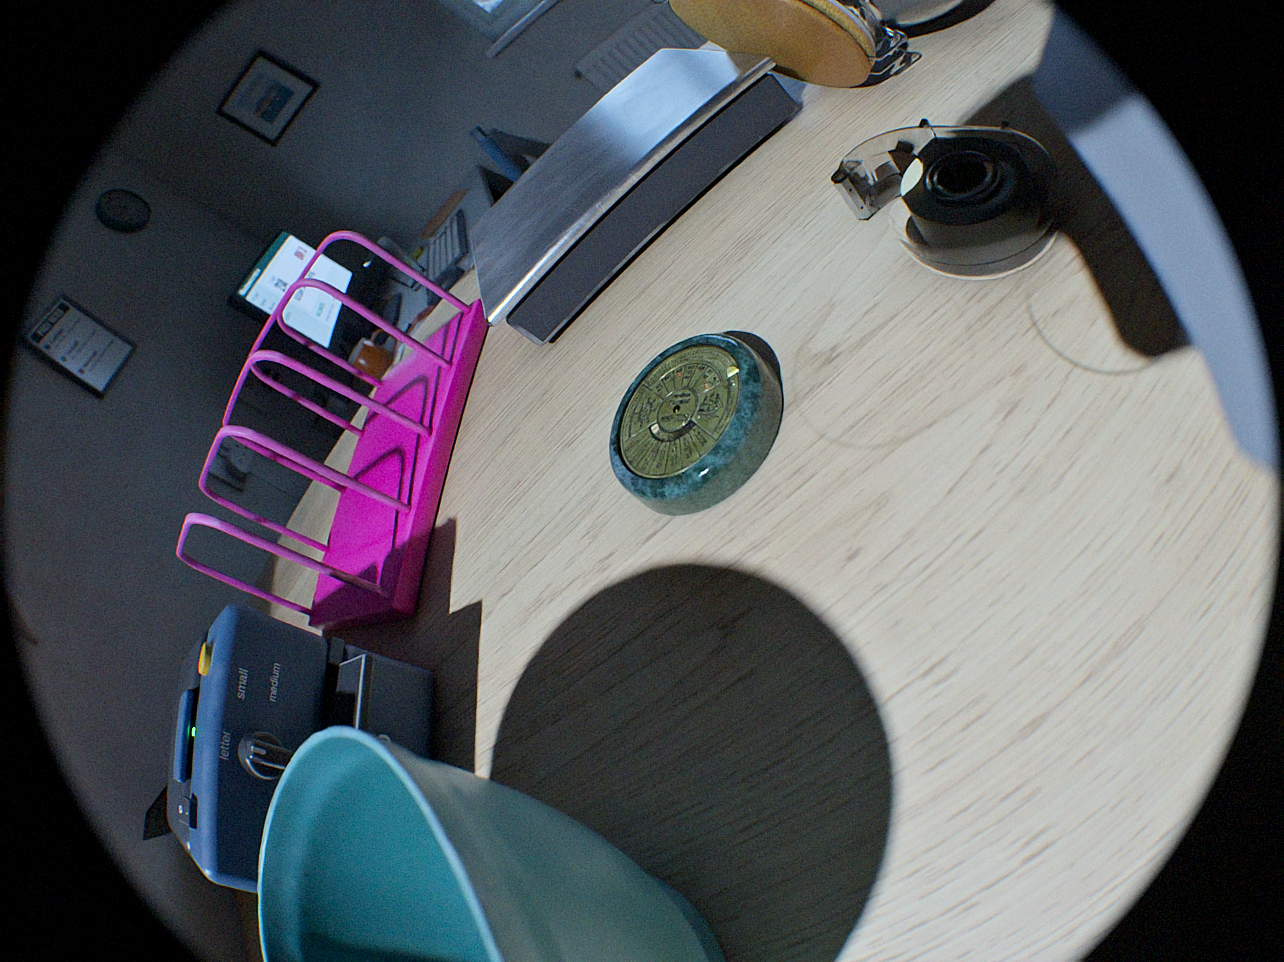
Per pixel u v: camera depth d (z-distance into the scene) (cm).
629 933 9.3
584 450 29.0
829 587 17.6
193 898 39.2
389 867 16.8
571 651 24.0
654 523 23.8
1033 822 10.3
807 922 13.0
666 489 21.6
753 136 29.3
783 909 13.6
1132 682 10.0
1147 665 9.8
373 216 166.6
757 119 28.6
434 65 137.9
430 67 138.0
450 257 118.5
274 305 108.0
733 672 18.7
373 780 15.2
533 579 27.6
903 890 11.8
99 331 76.1
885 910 11.7
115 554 61.6
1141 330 12.5
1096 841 8.7
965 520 15.4
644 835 17.9
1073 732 10.7
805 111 29.1
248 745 17.7
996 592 13.9
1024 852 10.0
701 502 21.7
